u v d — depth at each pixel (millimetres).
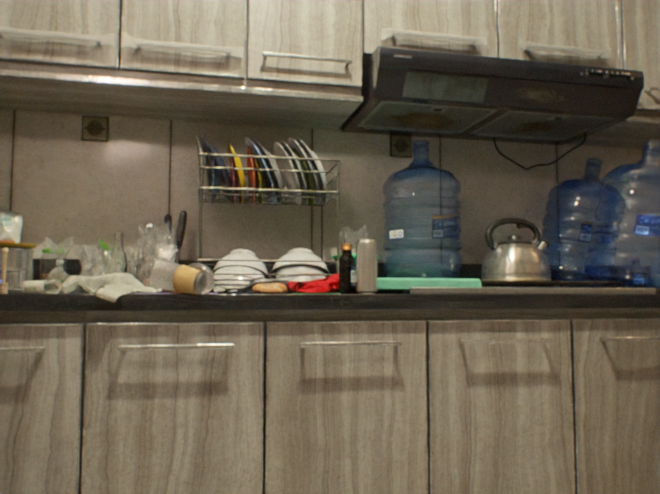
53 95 1884
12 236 1934
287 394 1555
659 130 2279
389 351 1623
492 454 1666
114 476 1450
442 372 1652
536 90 1961
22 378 1422
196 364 1511
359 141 2294
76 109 2026
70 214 2048
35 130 2044
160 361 1492
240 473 1515
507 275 1942
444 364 1655
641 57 2183
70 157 2062
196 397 1505
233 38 1859
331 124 2203
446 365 1656
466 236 2362
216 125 2179
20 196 2018
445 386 1651
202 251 2136
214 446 1506
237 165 1902
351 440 1583
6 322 1440
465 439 1652
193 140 2157
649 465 1771
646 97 2175
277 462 1537
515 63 1925
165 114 2082
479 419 1665
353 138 2289
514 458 1679
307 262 1902
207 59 1837
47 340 1440
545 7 2111
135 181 2103
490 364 1684
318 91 1929
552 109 2001
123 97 1903
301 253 1935
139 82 1790
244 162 2191
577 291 1770
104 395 1458
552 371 1725
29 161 2032
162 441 1480
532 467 1689
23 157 2029
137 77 1808
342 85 1931
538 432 1701
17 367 1421
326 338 1588
